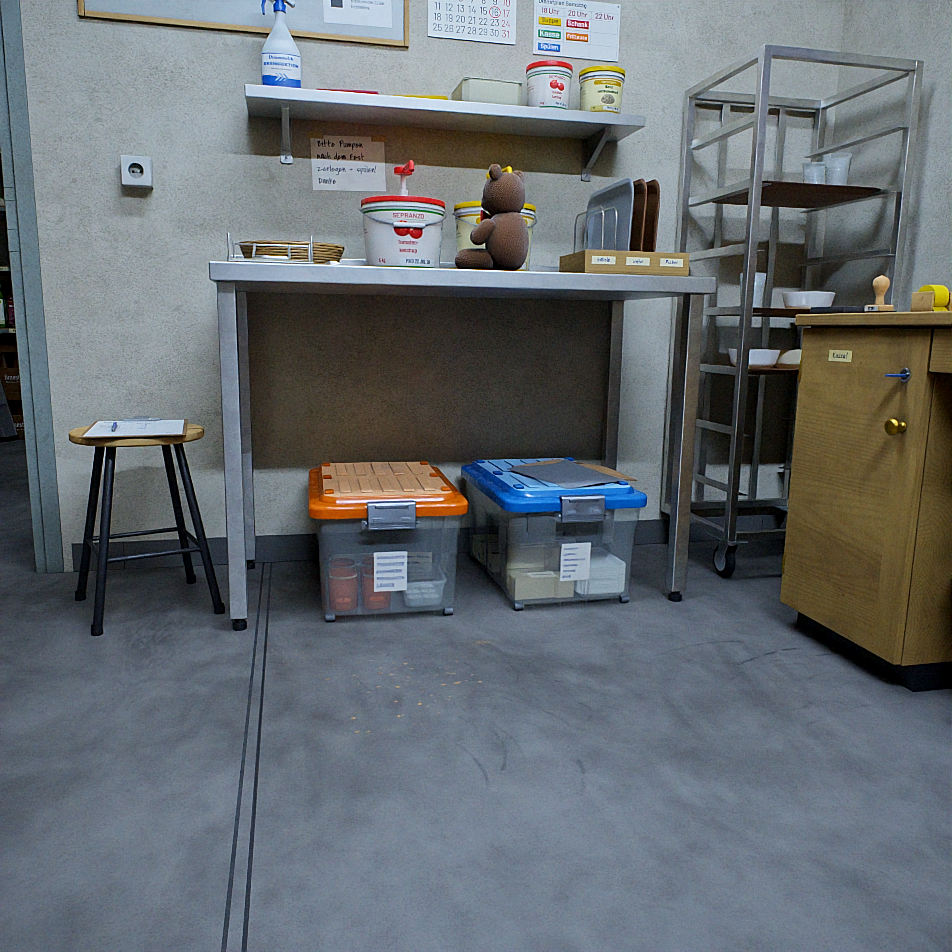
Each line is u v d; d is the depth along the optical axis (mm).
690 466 2091
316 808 1207
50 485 2277
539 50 2371
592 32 2396
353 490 1990
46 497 2280
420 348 2452
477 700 1567
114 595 2139
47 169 2145
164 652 1773
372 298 2394
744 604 2144
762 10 2505
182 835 1139
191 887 1034
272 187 2278
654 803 1233
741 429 2243
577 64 2407
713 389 2696
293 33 2209
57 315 2213
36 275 2175
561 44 2382
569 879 1060
